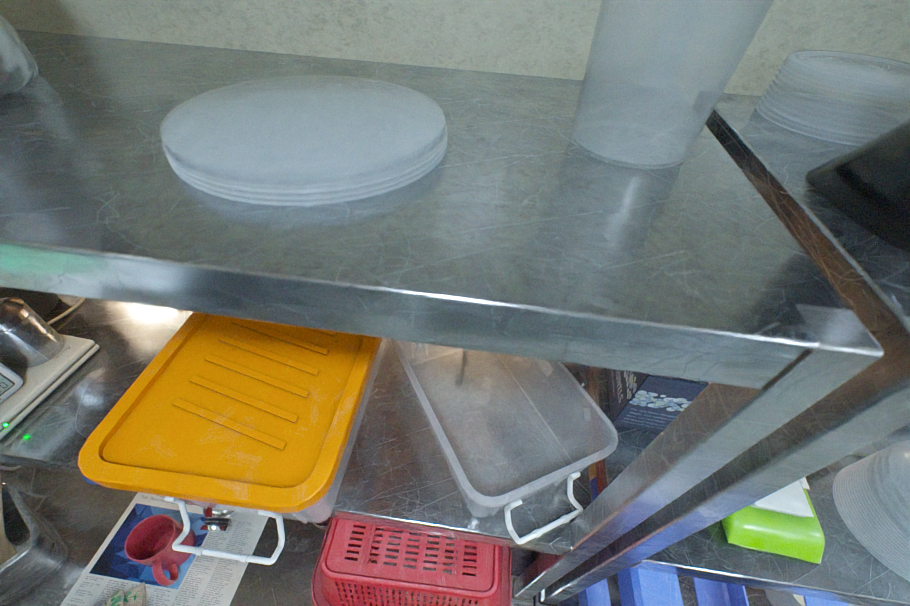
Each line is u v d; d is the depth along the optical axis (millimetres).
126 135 290
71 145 275
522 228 228
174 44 466
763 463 263
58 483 892
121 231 210
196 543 822
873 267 217
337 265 198
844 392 213
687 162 301
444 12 450
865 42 419
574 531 467
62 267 208
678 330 181
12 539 801
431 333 206
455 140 310
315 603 634
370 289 189
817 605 554
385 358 652
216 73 398
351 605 615
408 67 442
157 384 446
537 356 208
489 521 486
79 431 543
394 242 214
